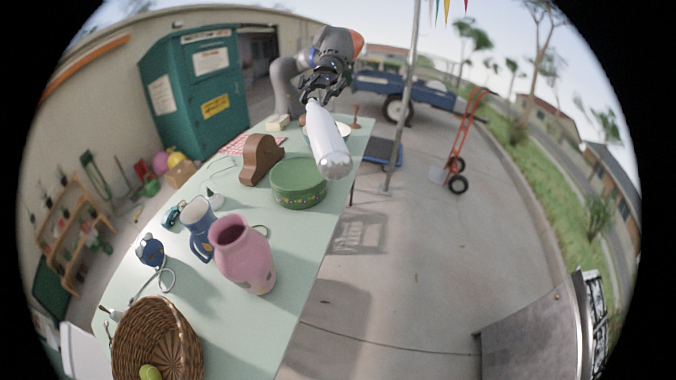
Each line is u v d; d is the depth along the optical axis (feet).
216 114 6.946
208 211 1.344
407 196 5.901
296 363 2.927
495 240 4.709
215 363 1.053
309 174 2.079
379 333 3.316
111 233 4.627
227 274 1.059
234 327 1.276
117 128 4.290
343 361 2.970
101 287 3.094
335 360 2.985
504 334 2.019
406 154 7.703
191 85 5.015
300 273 1.624
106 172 4.413
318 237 1.876
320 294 3.883
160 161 6.621
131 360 0.696
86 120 2.384
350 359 2.994
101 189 4.316
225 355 1.112
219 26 4.295
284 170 2.134
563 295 1.029
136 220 4.995
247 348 1.176
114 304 1.129
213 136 7.283
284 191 1.924
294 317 1.370
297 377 2.742
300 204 2.048
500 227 5.058
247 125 9.286
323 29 1.319
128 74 3.448
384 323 3.448
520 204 5.930
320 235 1.891
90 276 3.174
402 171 6.817
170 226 1.930
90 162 3.360
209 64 5.234
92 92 2.020
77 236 3.103
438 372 2.629
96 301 2.701
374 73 11.442
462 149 8.693
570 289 0.904
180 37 3.256
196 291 1.441
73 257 2.360
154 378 0.702
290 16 11.802
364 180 6.377
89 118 2.510
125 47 2.300
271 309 1.403
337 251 4.585
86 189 3.437
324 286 4.004
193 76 4.857
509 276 3.848
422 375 2.646
